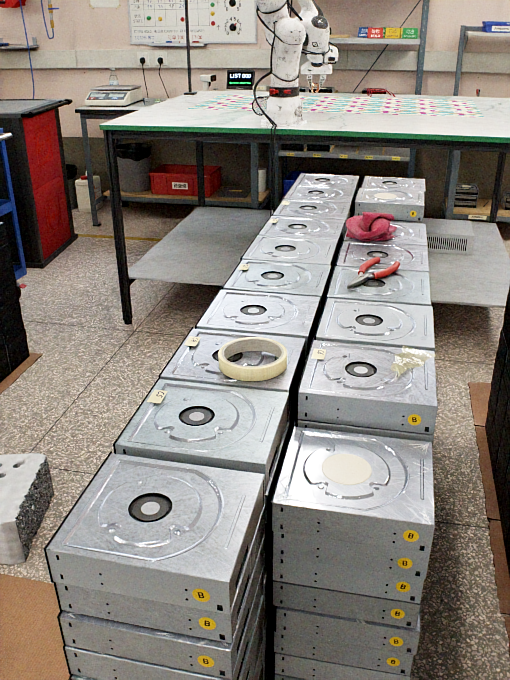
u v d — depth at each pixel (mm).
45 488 1878
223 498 624
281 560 729
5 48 4436
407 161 4411
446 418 2316
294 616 759
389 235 1342
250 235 3479
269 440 706
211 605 550
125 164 4436
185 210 4767
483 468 2048
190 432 720
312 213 1498
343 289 1092
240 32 4257
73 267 3719
